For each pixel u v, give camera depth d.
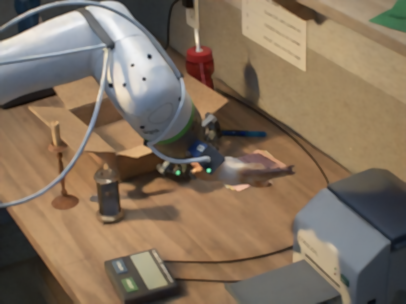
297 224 1.634
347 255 1.517
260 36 2.208
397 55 1.774
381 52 1.816
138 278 1.664
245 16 2.245
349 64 1.924
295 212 1.872
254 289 1.569
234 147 2.113
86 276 1.710
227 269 1.715
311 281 1.581
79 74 1.422
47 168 2.060
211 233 1.818
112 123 2.228
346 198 1.599
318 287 1.566
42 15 3.221
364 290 1.508
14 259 3.288
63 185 1.910
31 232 1.842
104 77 1.378
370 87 1.881
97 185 1.829
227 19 2.334
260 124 2.206
